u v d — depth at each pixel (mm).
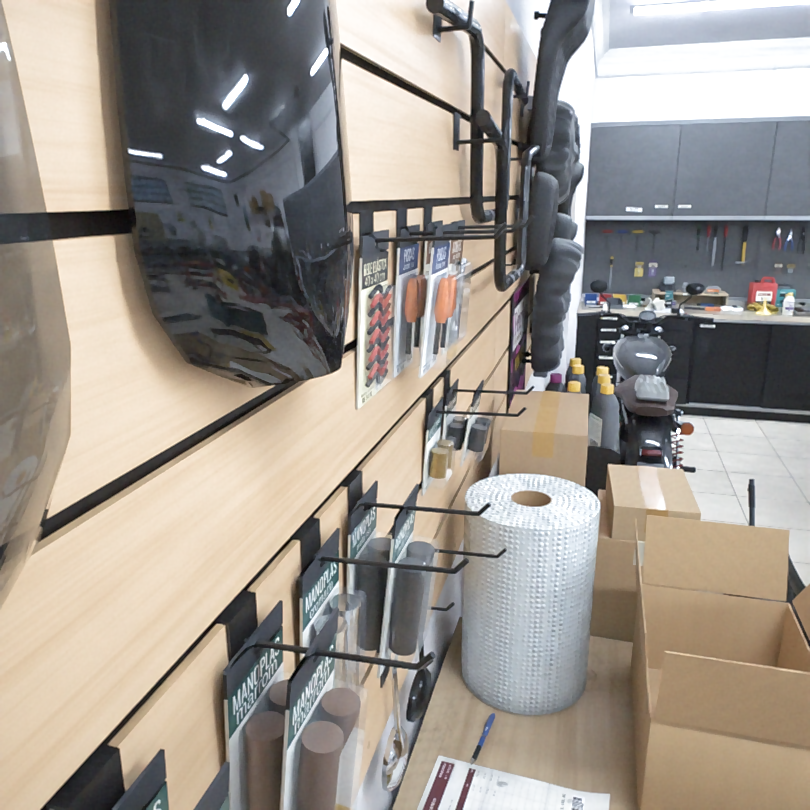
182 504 482
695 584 1415
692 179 5833
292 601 680
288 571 666
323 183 681
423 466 1184
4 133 319
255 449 582
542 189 2027
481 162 1291
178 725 497
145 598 448
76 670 390
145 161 417
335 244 723
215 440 518
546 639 1310
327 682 614
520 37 1976
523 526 1253
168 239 445
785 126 5553
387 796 1204
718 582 1405
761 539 1393
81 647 393
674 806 1106
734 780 1065
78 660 391
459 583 1776
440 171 1151
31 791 364
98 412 393
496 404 2038
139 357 425
